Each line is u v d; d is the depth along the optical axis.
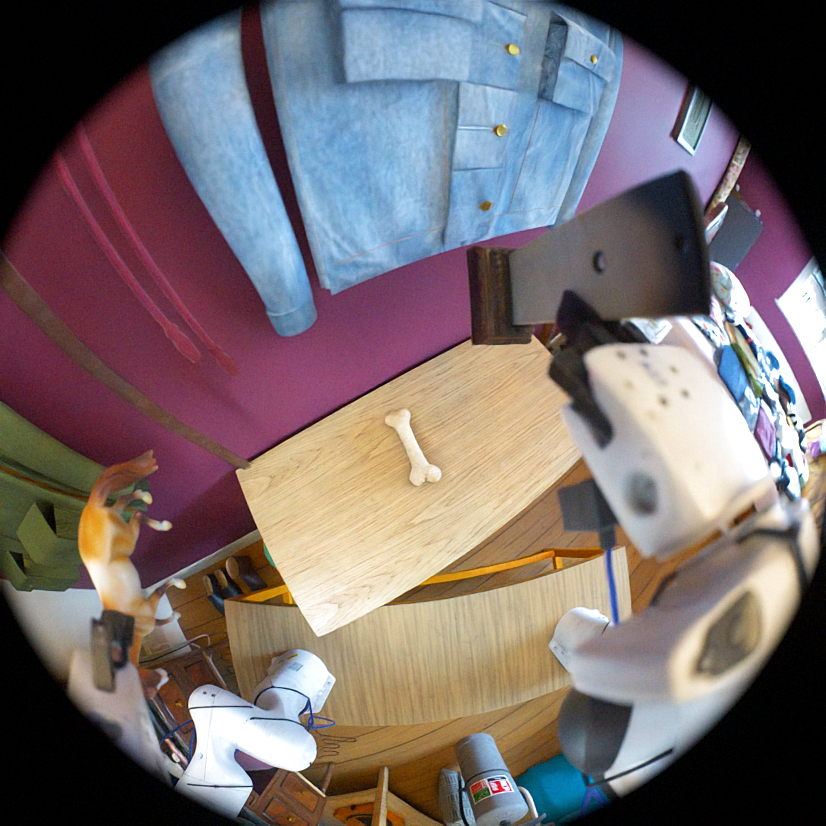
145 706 0.053
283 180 0.224
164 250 0.201
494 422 0.667
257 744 0.200
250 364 0.424
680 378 0.094
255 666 0.535
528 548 1.216
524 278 0.252
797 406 0.959
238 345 0.378
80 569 0.439
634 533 0.089
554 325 0.822
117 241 0.151
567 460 0.625
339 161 0.182
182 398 0.377
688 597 0.053
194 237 0.215
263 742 0.207
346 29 0.060
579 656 0.065
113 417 0.294
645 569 1.102
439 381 0.713
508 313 0.299
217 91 0.075
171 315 0.267
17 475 0.121
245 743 0.194
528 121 0.200
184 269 0.236
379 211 0.252
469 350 0.753
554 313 0.206
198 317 0.297
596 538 1.211
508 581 1.154
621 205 0.097
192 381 0.368
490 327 0.325
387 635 0.603
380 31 0.067
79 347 0.150
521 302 0.270
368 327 0.527
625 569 0.639
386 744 0.768
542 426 0.662
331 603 0.501
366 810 0.373
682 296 0.078
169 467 0.471
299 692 0.395
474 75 0.130
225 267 0.271
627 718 0.060
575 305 0.162
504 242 0.515
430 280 0.508
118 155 0.083
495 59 0.112
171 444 0.431
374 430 0.660
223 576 1.114
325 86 0.112
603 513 0.135
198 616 1.021
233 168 0.138
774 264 0.779
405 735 0.799
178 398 0.371
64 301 0.137
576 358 0.133
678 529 0.066
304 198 0.211
